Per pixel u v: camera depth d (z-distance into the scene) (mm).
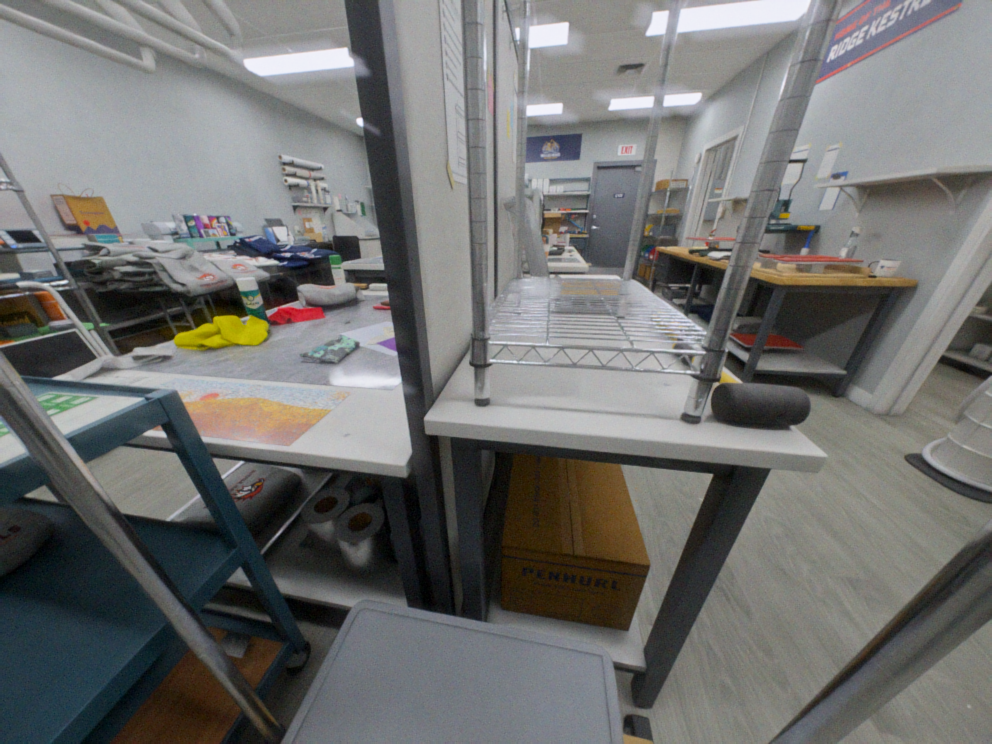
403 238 397
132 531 376
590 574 736
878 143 2148
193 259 2238
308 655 925
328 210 5608
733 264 376
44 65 2432
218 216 3291
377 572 955
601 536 759
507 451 539
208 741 665
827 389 2348
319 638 978
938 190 1793
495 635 635
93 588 596
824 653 927
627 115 5377
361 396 767
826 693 272
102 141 2770
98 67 2715
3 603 574
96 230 2650
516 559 755
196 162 3503
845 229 2346
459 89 587
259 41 3056
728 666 904
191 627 448
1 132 2265
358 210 6462
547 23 2844
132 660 490
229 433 636
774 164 327
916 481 1523
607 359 693
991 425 1384
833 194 2461
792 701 836
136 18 2692
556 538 755
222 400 757
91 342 1756
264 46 3142
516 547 737
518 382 600
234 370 912
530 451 531
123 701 725
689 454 438
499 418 491
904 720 802
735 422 473
